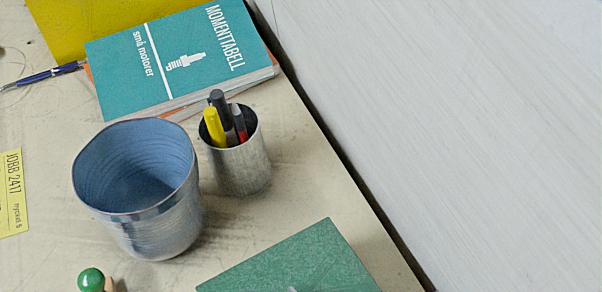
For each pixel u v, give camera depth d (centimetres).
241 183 102.3
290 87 115.6
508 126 57.6
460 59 60.6
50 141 115.0
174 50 117.2
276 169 106.8
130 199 103.3
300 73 115.4
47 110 118.9
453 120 67.2
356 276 88.2
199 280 97.8
